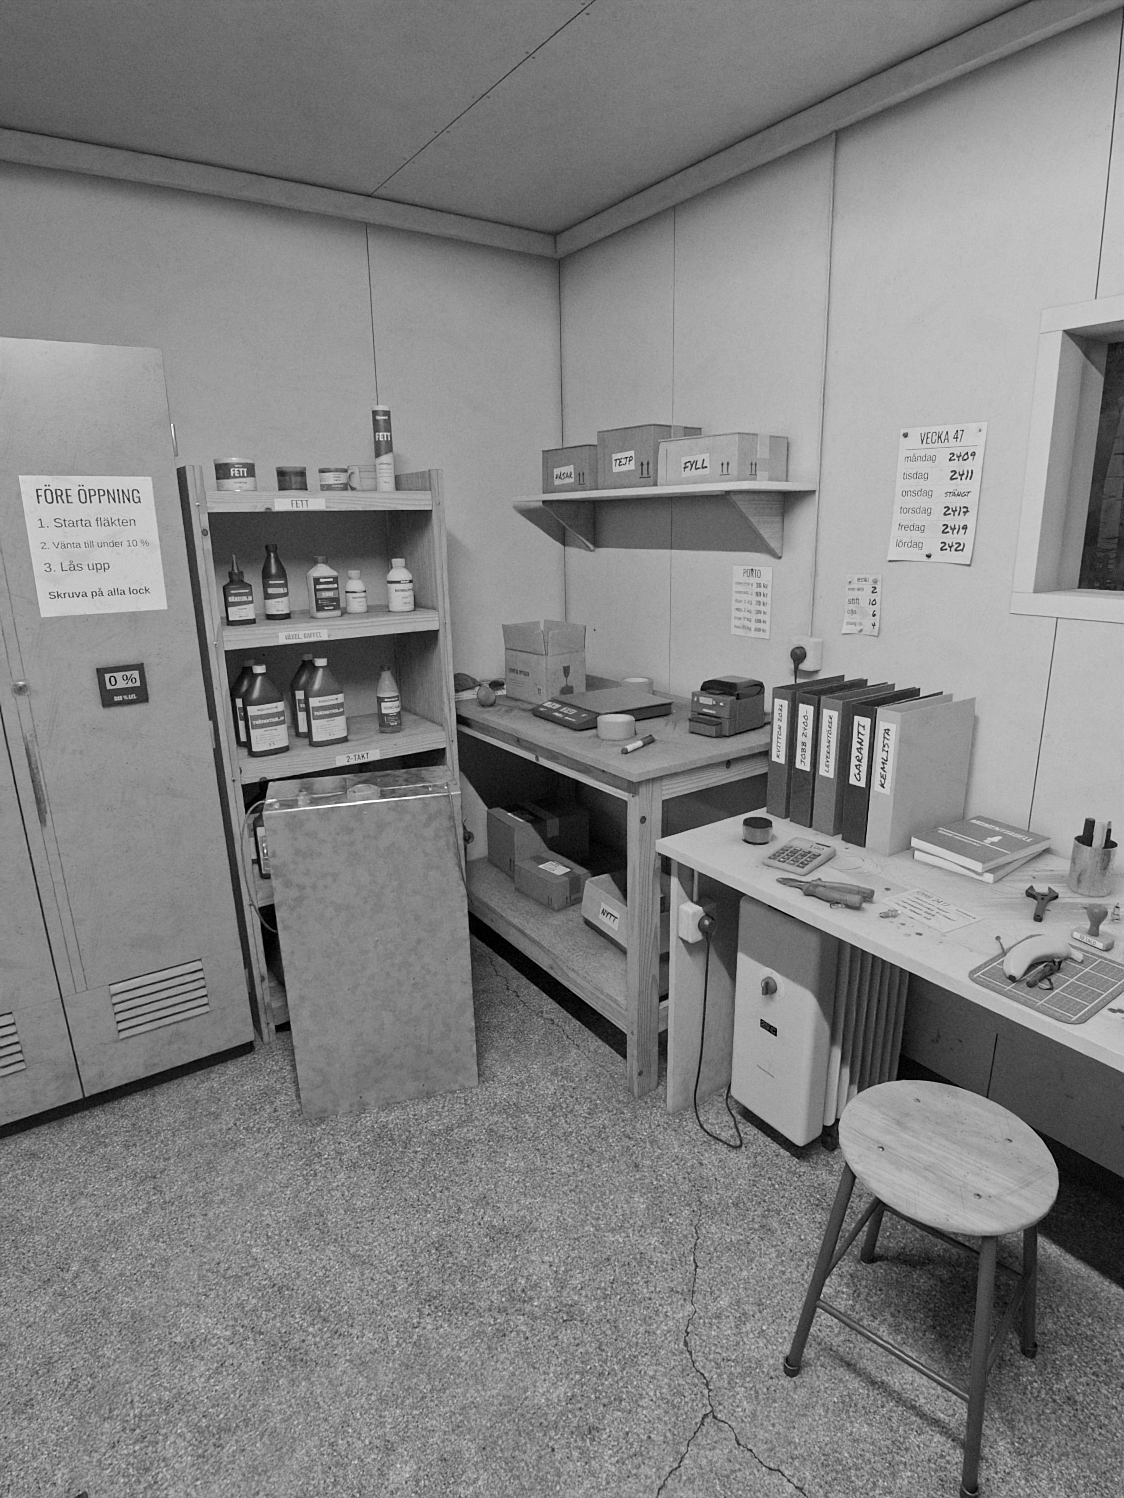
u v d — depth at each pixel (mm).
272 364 2331
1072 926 1413
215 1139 1968
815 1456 1260
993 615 1755
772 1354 1429
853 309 1903
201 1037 2164
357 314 2437
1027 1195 1173
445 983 2054
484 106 1844
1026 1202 1161
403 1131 1994
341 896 1918
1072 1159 1799
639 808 1885
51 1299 1538
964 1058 1991
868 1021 1882
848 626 2064
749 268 2129
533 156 2112
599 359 2694
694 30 1555
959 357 1717
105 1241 1673
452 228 2506
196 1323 1496
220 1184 1829
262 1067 2237
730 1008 2077
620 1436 1299
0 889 1819
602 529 2834
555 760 2155
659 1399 1356
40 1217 1731
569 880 2580
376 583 2652
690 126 1956
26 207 1927
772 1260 1621
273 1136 1979
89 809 1894
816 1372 1395
